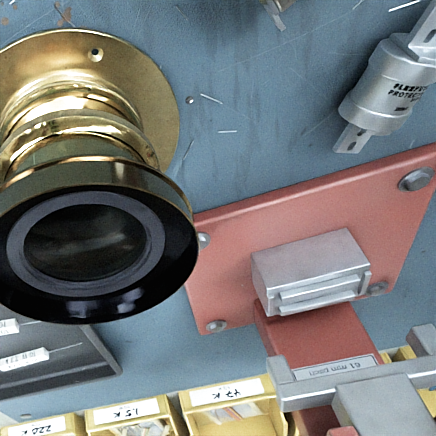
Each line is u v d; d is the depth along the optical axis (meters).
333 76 0.200
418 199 0.258
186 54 0.187
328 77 0.201
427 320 0.415
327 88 0.205
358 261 0.259
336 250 0.268
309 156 0.238
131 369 0.458
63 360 0.420
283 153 0.235
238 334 0.409
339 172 0.246
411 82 0.178
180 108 0.208
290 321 0.316
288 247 0.281
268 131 0.223
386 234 0.284
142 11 0.172
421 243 0.312
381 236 0.285
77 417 0.570
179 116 0.212
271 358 0.257
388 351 0.476
